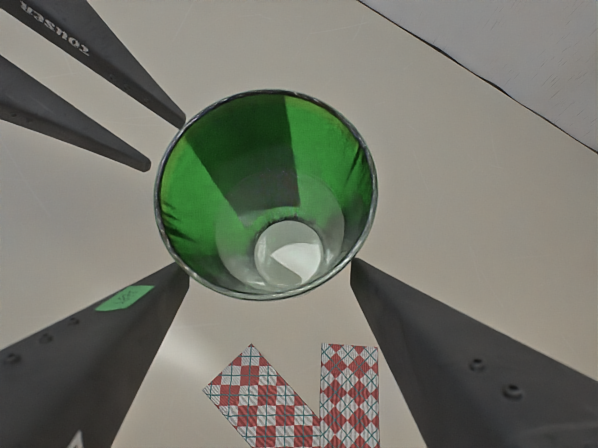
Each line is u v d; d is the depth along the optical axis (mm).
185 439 422
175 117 205
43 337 82
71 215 494
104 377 80
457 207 624
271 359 474
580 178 708
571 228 656
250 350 469
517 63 711
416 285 553
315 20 732
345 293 527
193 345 462
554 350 556
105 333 89
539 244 628
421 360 89
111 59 192
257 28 693
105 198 512
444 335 90
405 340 100
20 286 449
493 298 570
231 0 709
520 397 65
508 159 690
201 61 637
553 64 671
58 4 185
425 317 101
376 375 487
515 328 558
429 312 105
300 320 500
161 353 452
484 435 63
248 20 697
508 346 85
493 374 73
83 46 189
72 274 466
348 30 740
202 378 450
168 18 660
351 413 463
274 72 659
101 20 193
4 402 61
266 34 692
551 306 585
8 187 492
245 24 691
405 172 630
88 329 90
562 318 581
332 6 759
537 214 652
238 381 452
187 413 432
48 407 63
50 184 504
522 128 730
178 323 469
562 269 617
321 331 500
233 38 672
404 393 100
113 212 507
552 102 725
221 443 427
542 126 744
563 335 569
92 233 490
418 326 97
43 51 584
